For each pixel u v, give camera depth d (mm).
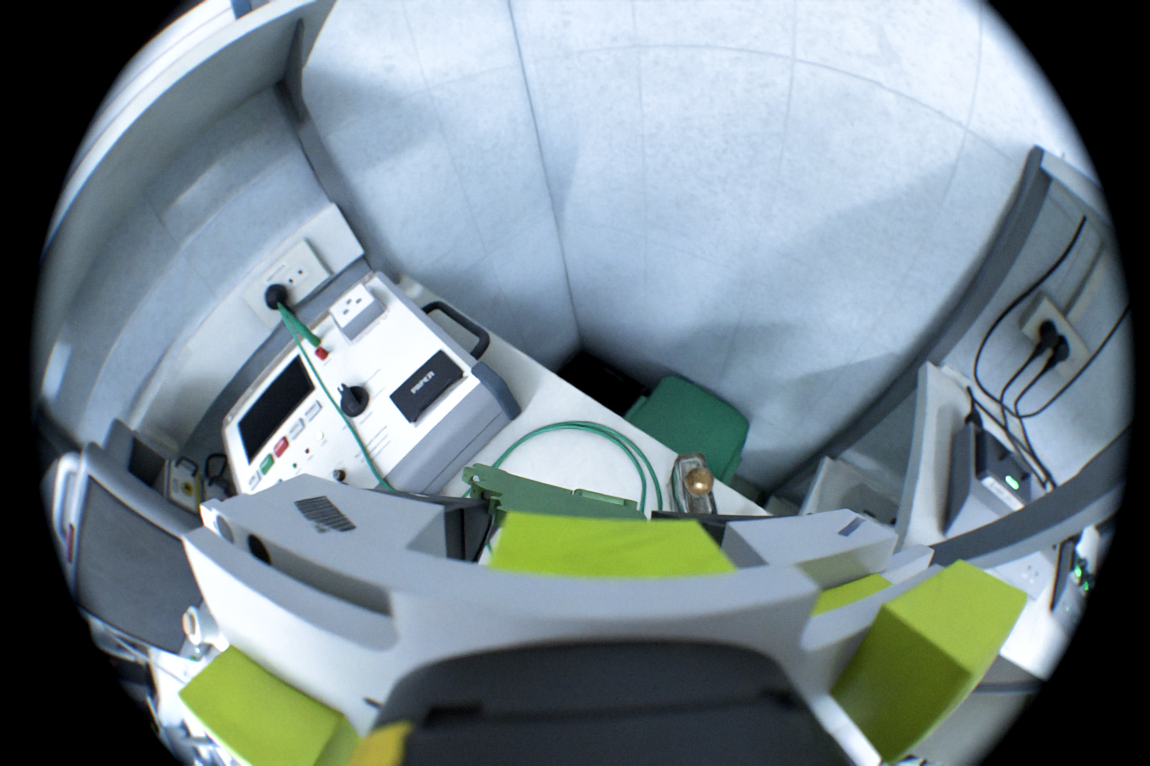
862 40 137
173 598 106
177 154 107
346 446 243
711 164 438
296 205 336
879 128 213
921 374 330
